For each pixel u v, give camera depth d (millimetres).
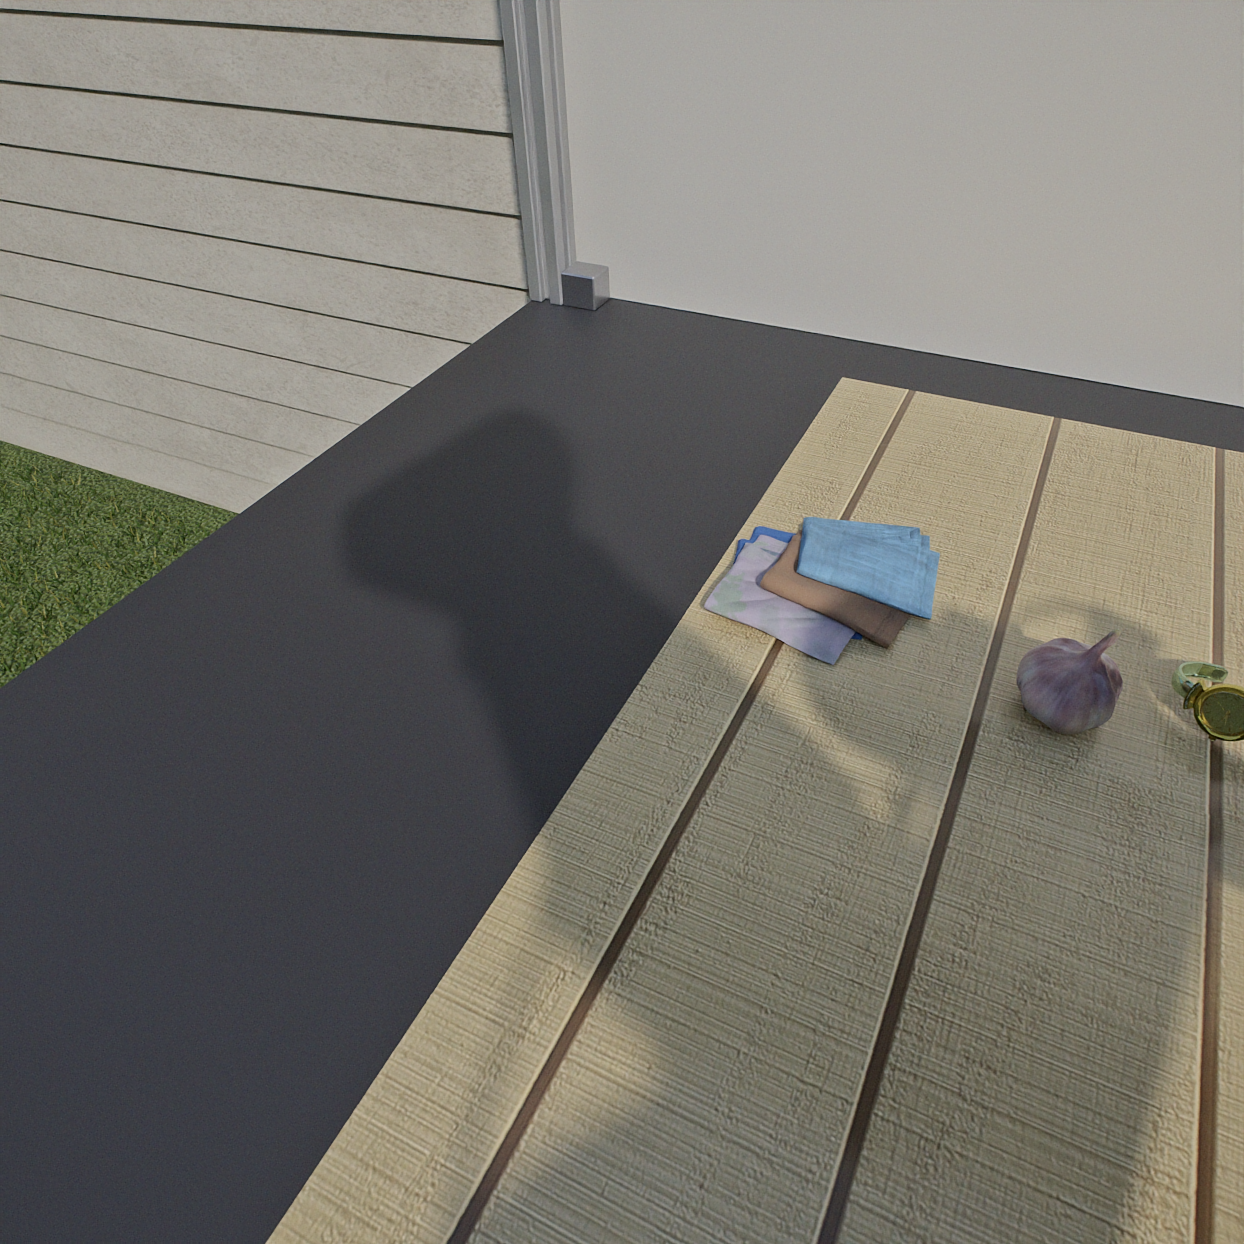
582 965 417
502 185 1223
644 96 839
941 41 712
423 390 840
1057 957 414
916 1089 373
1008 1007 397
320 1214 345
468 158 1223
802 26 748
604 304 975
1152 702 528
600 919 434
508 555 650
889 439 752
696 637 579
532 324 942
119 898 451
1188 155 687
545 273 968
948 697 535
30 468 2172
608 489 710
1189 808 472
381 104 1225
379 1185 352
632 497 701
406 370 1511
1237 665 548
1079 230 750
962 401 796
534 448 758
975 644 568
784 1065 382
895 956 416
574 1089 377
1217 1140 356
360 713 539
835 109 775
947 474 711
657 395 821
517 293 1327
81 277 1740
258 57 1269
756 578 606
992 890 440
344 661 573
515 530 672
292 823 481
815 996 403
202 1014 406
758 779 494
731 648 571
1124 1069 377
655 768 501
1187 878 442
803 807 479
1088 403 789
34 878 460
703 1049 387
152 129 1432
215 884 455
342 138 1291
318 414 1688
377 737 525
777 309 910
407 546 661
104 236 1638
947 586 610
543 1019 399
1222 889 437
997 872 447
